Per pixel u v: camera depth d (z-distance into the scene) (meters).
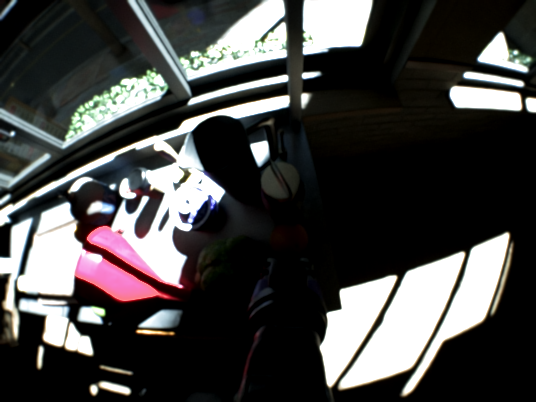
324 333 0.141
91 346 1.291
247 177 0.340
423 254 1.176
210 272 0.323
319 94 0.572
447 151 1.171
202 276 0.330
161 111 0.581
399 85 0.531
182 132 0.472
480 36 0.285
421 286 1.138
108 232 0.392
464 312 1.047
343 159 1.126
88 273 0.308
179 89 0.522
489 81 0.495
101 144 0.617
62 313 0.487
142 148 0.487
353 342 1.129
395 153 1.127
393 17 0.350
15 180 0.610
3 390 0.782
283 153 0.468
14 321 1.452
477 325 1.004
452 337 1.025
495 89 0.514
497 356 0.902
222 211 0.485
